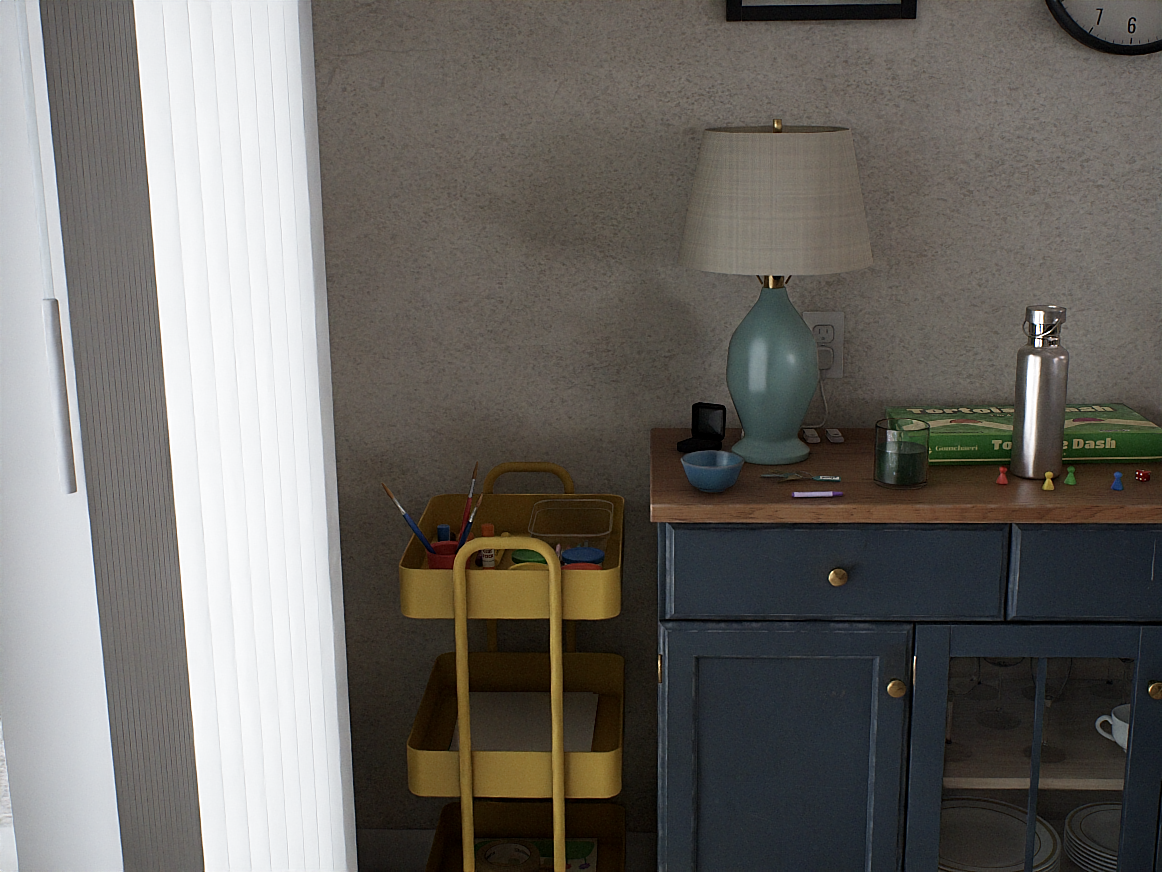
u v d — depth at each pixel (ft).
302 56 6.585
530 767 7.623
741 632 7.386
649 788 9.265
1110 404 8.341
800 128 7.916
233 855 5.540
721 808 7.658
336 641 7.266
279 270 6.032
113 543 4.154
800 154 7.267
